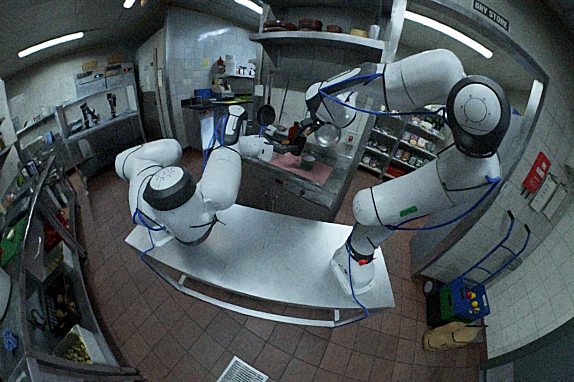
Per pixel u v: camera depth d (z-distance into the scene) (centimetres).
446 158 21.2
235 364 61.0
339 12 58.4
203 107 203.0
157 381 32.4
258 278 49.6
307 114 103.0
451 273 101.4
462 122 13.0
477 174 15.4
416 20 93.2
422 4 37.2
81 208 100.6
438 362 53.1
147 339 52.1
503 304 48.7
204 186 32.0
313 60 81.8
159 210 21.9
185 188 24.1
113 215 117.5
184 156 249.8
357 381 56.4
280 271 53.2
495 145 10.5
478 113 10.3
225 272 48.7
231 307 82.4
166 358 48.3
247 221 69.5
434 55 15.1
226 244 57.9
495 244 66.3
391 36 54.7
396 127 266.5
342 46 65.5
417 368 55.1
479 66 98.2
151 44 144.7
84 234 81.5
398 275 129.4
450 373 39.7
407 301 106.2
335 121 46.0
